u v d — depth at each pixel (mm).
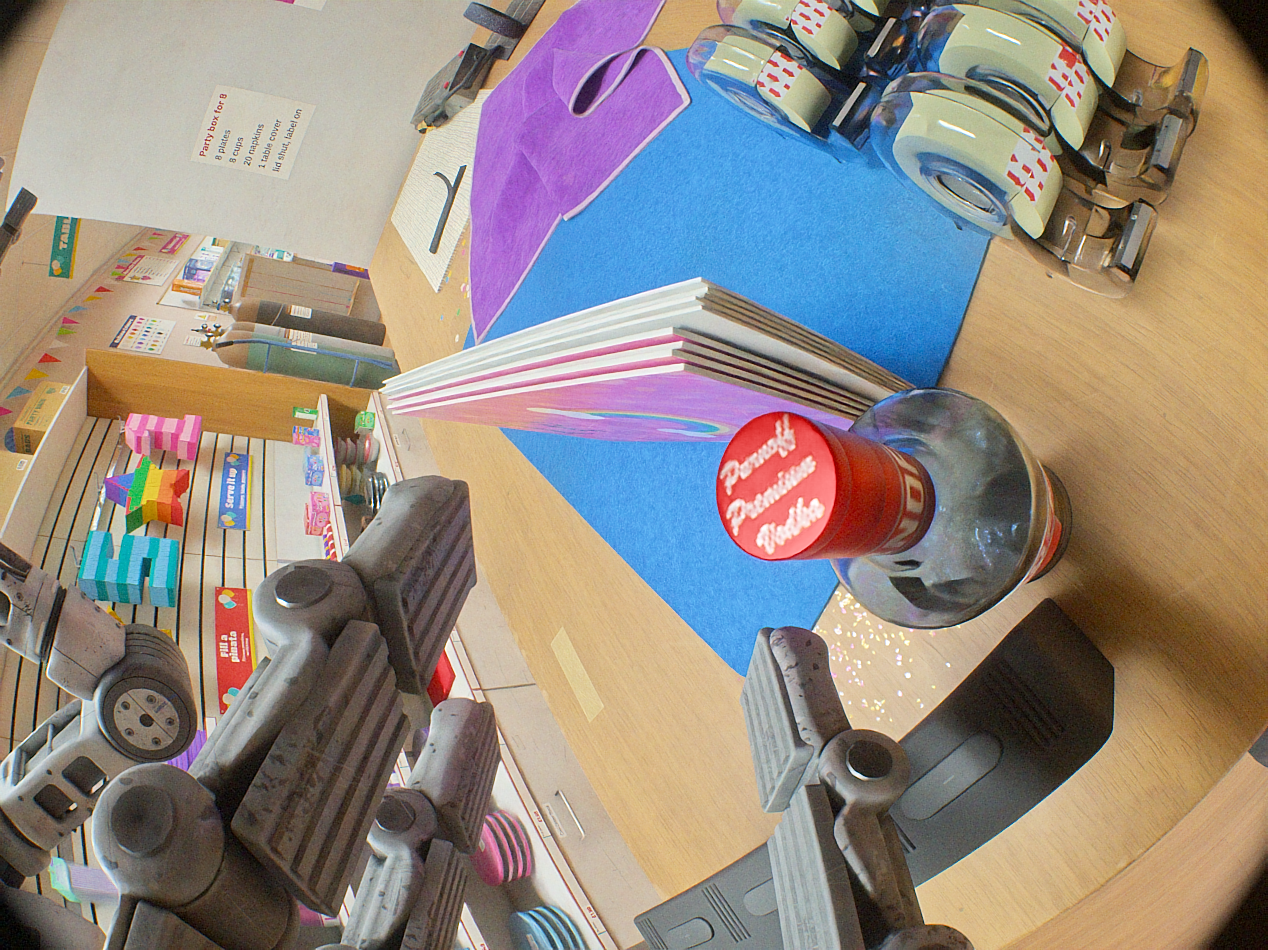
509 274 444
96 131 494
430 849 78
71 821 213
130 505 1630
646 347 105
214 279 4014
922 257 184
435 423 544
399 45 733
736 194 262
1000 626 153
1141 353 119
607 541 312
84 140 486
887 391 136
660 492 284
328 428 2566
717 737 240
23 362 1878
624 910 1183
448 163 653
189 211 710
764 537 53
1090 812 109
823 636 207
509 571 398
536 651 362
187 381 2297
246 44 580
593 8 418
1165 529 110
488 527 430
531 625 369
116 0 350
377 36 701
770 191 245
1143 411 119
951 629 167
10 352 1742
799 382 123
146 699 284
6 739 716
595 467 328
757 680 96
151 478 1804
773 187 243
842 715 81
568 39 433
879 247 199
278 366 2883
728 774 231
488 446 444
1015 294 157
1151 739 99
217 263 3934
